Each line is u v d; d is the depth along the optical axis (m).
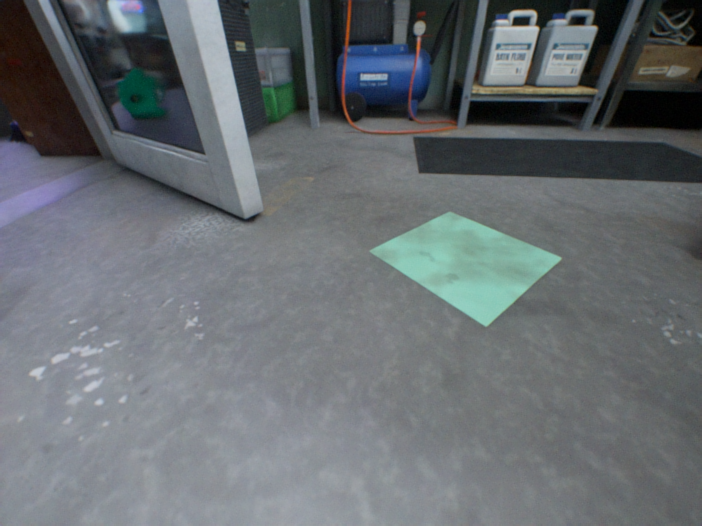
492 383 0.344
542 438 0.294
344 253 0.570
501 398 0.329
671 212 0.676
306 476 0.274
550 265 0.521
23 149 1.350
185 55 0.502
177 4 0.449
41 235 0.663
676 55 1.194
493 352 0.379
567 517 0.242
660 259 0.529
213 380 0.357
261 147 1.207
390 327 0.418
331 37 1.643
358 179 0.884
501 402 0.325
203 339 0.408
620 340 0.387
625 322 0.412
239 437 0.303
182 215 0.722
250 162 0.627
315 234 0.630
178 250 0.594
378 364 0.370
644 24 1.077
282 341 0.403
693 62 1.201
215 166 0.632
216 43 0.489
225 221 0.690
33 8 0.835
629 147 1.093
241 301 0.469
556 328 0.407
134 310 0.458
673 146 1.106
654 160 0.972
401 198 0.767
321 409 0.325
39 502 0.258
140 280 0.519
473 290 0.473
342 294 0.476
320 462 0.283
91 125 1.043
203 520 0.248
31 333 0.424
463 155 1.041
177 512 0.253
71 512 0.253
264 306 0.458
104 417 0.322
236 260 0.560
